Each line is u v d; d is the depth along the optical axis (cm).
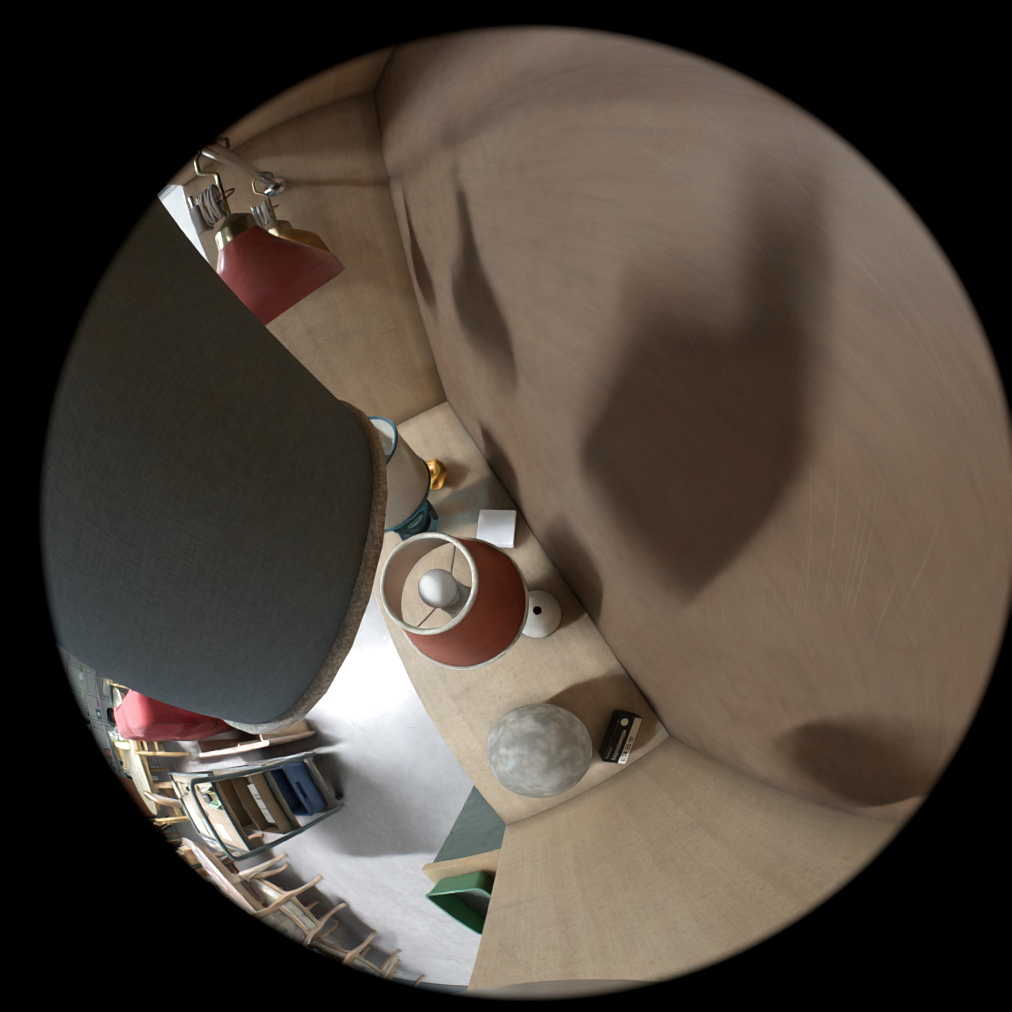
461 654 30.0
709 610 17.3
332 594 5.9
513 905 9.8
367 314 46.9
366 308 45.6
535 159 7.2
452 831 39.8
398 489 39.9
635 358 13.1
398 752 99.6
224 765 62.1
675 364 11.1
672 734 38.9
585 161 5.9
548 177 8.0
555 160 6.7
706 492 13.5
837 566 6.9
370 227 30.1
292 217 18.0
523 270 16.1
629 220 7.4
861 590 5.8
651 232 7.2
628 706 44.3
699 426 11.8
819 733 7.8
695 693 24.3
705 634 18.9
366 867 50.9
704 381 10.2
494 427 47.1
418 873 56.1
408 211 25.0
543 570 57.7
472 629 27.2
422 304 48.5
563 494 33.8
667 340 10.6
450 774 95.7
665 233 6.7
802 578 9.0
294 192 13.4
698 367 10.0
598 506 26.8
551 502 39.6
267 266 9.3
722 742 21.6
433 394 77.1
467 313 30.1
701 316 8.3
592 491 26.4
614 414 17.6
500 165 9.0
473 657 31.7
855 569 6.0
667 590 21.9
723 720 20.1
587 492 27.5
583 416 21.1
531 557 59.0
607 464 21.6
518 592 36.2
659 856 12.5
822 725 7.6
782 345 6.0
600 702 45.1
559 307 15.8
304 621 5.0
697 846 11.2
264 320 11.4
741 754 18.0
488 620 28.9
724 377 9.1
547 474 35.4
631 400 15.4
